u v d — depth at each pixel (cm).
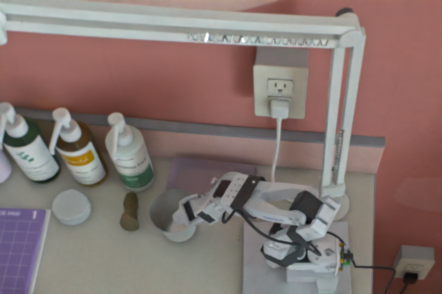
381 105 101.5
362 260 110.3
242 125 109.9
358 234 112.3
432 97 98.7
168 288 108.5
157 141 113.7
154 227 113.0
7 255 109.6
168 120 110.7
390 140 110.1
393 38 88.1
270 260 103.0
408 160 115.4
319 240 110.4
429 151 112.2
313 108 103.7
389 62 92.4
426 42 88.3
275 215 86.9
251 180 91.2
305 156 113.6
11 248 110.1
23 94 108.2
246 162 117.4
